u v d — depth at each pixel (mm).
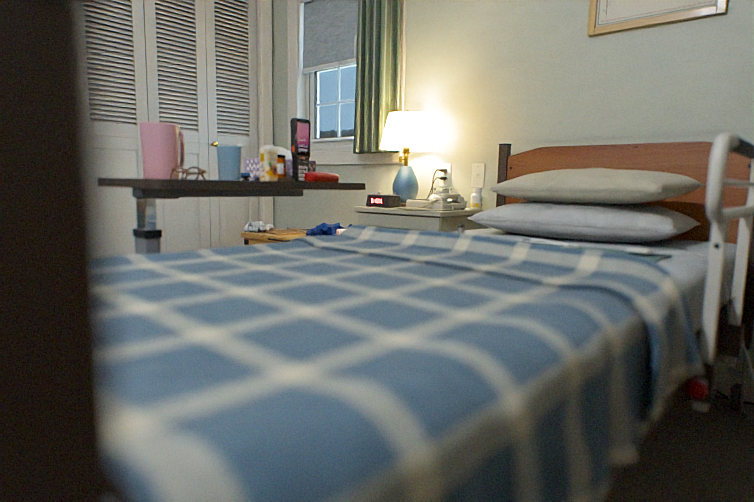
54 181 143
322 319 623
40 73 138
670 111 1909
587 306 679
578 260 986
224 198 3327
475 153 2476
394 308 685
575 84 2132
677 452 1463
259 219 3544
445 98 2564
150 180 1243
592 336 610
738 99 1769
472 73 2450
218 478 270
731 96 1781
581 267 969
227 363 466
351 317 634
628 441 660
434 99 2608
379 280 882
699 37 1829
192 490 259
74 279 149
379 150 2679
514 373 474
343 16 3020
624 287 782
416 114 2429
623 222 1530
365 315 645
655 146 1867
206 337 542
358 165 3004
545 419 498
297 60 3280
